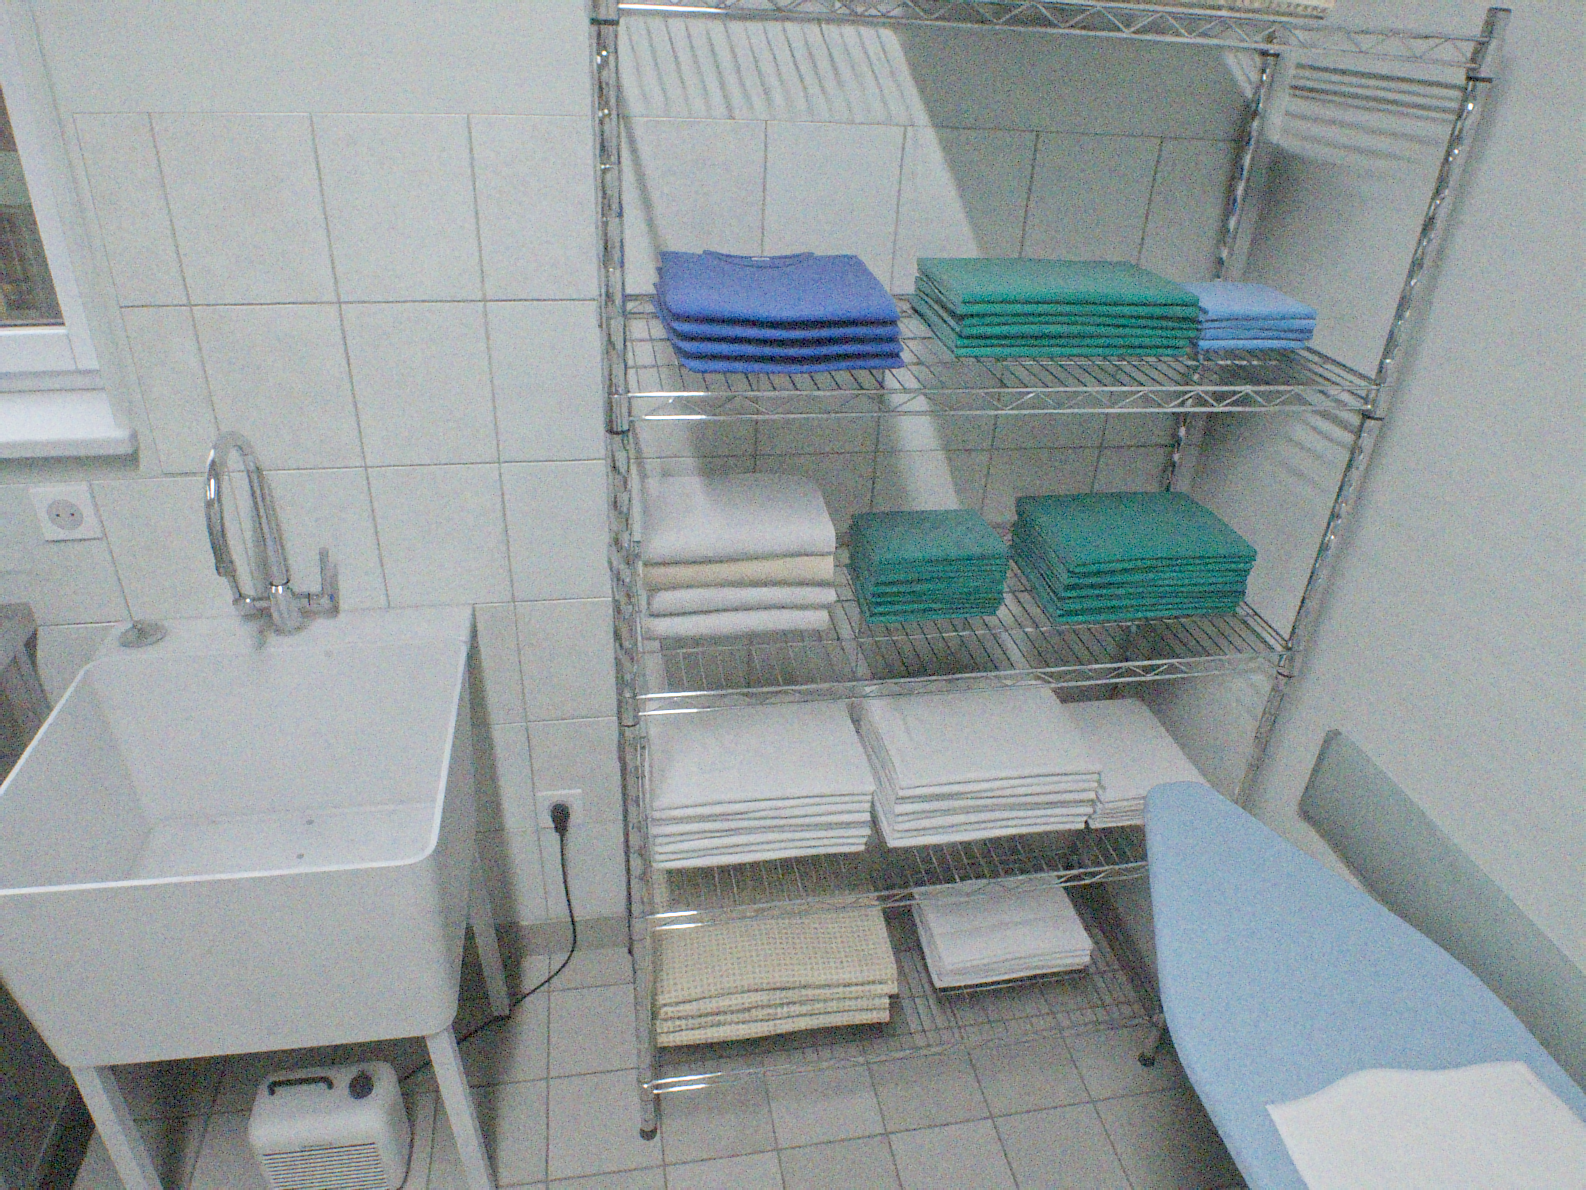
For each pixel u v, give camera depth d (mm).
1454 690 1275
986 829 1694
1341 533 1391
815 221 1490
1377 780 1394
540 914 2083
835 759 1629
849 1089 1905
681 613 1425
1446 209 1174
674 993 1714
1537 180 1112
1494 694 1214
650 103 1375
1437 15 1229
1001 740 1692
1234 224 1576
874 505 1745
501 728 1837
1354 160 1392
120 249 1339
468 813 1598
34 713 1584
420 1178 1714
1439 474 1282
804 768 1606
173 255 1356
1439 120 1241
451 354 1492
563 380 1542
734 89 1385
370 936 1246
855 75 1403
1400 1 1286
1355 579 1443
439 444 1556
